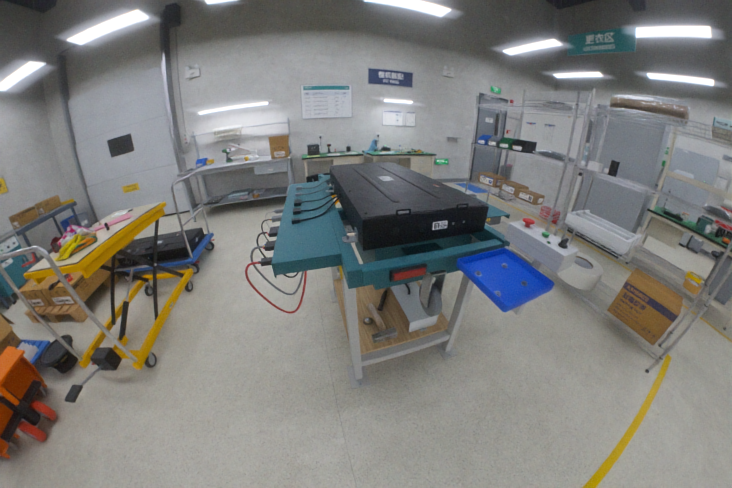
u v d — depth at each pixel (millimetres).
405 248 754
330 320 1384
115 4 1236
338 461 655
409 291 1235
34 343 506
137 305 1274
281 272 587
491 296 460
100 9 1130
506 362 1054
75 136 1849
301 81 3112
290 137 3435
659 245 2208
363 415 848
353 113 3631
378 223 600
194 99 2642
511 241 623
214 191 3444
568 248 479
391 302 1301
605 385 775
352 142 3875
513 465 577
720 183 1397
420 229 652
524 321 1313
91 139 2017
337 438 745
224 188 3489
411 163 3656
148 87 2182
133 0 1367
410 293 1251
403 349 1014
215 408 776
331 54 3031
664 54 1677
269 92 3034
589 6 2617
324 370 1058
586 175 2220
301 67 2999
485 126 4508
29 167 1221
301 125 3461
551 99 2392
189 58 2298
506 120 4589
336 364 1096
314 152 3385
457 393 928
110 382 683
